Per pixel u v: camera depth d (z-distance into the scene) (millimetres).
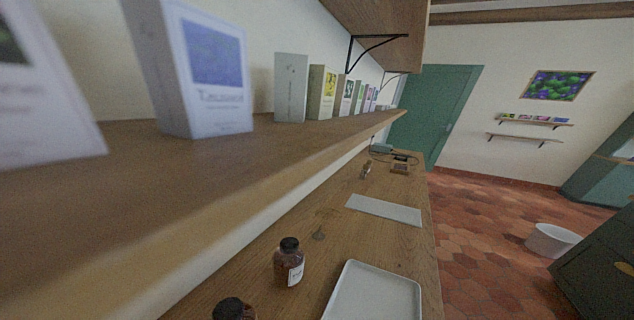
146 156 107
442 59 2812
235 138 162
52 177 77
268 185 92
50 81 81
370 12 466
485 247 1658
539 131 2756
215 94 150
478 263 1479
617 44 2177
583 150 2669
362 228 606
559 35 2306
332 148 162
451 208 2256
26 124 80
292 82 248
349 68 733
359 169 1121
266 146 146
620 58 2212
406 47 730
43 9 145
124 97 201
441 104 2919
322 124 288
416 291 410
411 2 405
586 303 1070
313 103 322
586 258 1151
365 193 837
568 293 1167
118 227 53
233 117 172
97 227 53
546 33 2337
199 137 151
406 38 630
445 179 3146
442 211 2174
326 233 571
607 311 975
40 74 78
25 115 79
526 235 1867
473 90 2833
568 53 2340
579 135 2619
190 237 62
